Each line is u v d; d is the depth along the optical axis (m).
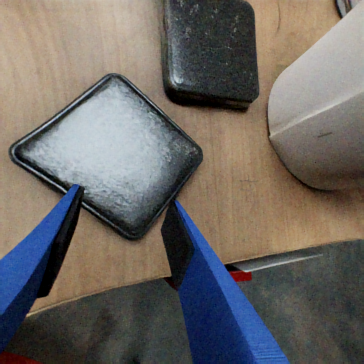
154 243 0.169
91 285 0.150
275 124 0.217
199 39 0.184
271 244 0.210
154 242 0.169
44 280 0.055
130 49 0.181
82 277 0.149
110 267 0.155
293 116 0.196
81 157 0.139
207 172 0.194
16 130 0.146
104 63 0.172
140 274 0.162
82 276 0.149
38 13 0.162
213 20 0.191
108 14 0.178
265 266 0.252
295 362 1.131
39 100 0.153
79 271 0.149
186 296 0.066
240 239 0.198
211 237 0.187
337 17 0.281
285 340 1.128
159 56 0.190
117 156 0.147
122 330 0.862
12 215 0.140
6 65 0.151
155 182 0.155
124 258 0.160
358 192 0.266
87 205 0.139
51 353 0.793
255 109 0.223
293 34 0.255
